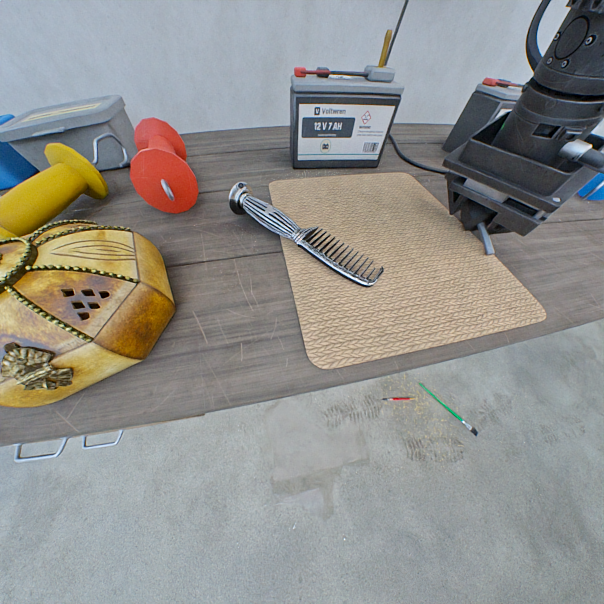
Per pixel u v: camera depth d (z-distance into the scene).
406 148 0.336
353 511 0.677
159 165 0.173
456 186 0.171
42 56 0.240
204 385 0.122
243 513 0.672
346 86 0.202
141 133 0.222
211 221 0.212
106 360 0.103
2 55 0.226
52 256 0.096
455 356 0.134
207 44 0.276
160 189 0.189
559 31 0.083
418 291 0.160
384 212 0.220
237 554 0.612
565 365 0.961
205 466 0.744
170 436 0.795
